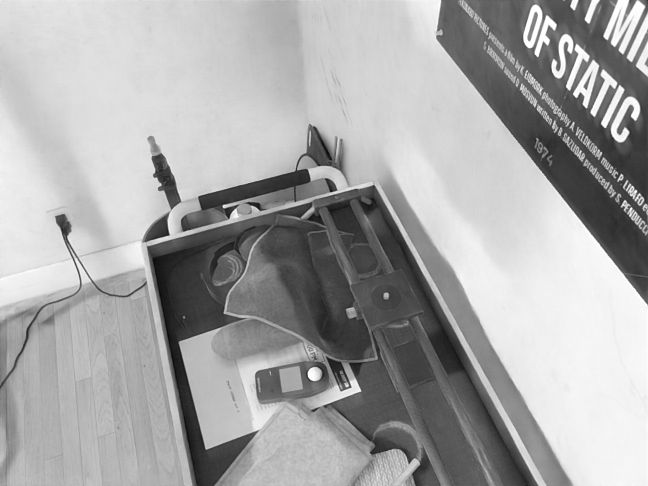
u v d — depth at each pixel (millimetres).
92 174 1844
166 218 1602
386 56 1110
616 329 661
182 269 1152
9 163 1711
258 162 2047
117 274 2225
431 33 901
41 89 1568
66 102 1622
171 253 1177
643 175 552
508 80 727
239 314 1032
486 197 877
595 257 661
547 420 889
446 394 923
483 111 813
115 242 2113
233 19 1600
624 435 704
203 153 1931
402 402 976
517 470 905
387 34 1074
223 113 1833
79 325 2098
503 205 833
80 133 1714
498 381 1029
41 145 1701
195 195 2067
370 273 1139
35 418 1887
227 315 1085
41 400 1924
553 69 636
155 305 1054
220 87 1755
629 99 542
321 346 1000
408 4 951
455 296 1114
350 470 889
